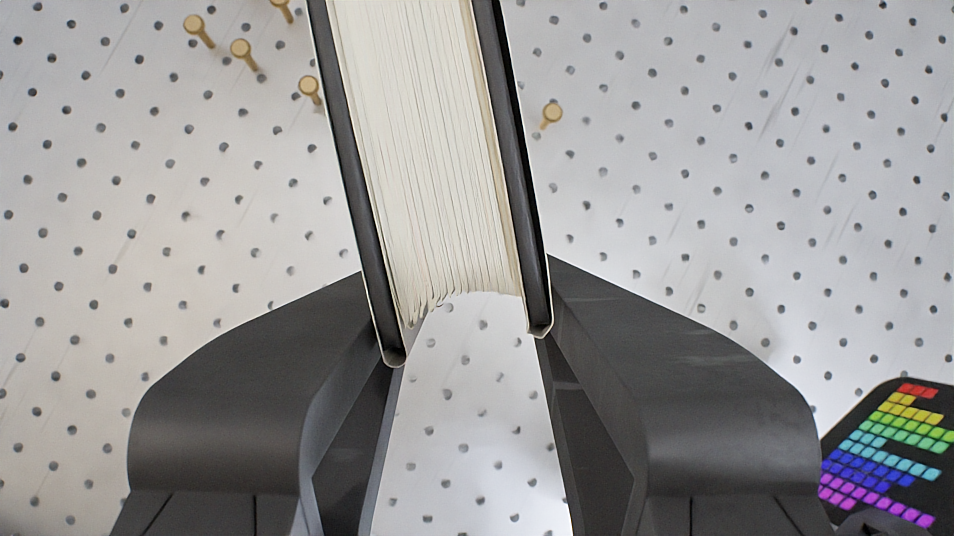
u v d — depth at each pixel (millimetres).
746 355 84
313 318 99
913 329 450
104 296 416
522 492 428
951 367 451
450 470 426
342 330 95
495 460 428
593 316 100
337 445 112
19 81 417
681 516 70
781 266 446
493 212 99
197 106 424
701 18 449
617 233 439
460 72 96
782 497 72
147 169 420
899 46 458
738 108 448
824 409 444
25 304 412
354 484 107
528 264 97
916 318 451
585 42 443
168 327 418
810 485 72
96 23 422
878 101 455
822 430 443
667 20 447
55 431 410
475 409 428
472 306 431
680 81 446
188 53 425
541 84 439
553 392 121
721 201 445
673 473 71
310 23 94
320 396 78
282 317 99
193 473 72
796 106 451
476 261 100
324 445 81
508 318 432
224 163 424
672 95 445
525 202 96
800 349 444
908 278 452
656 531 69
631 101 443
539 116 438
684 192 443
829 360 446
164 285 418
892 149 454
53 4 420
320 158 428
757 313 443
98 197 418
